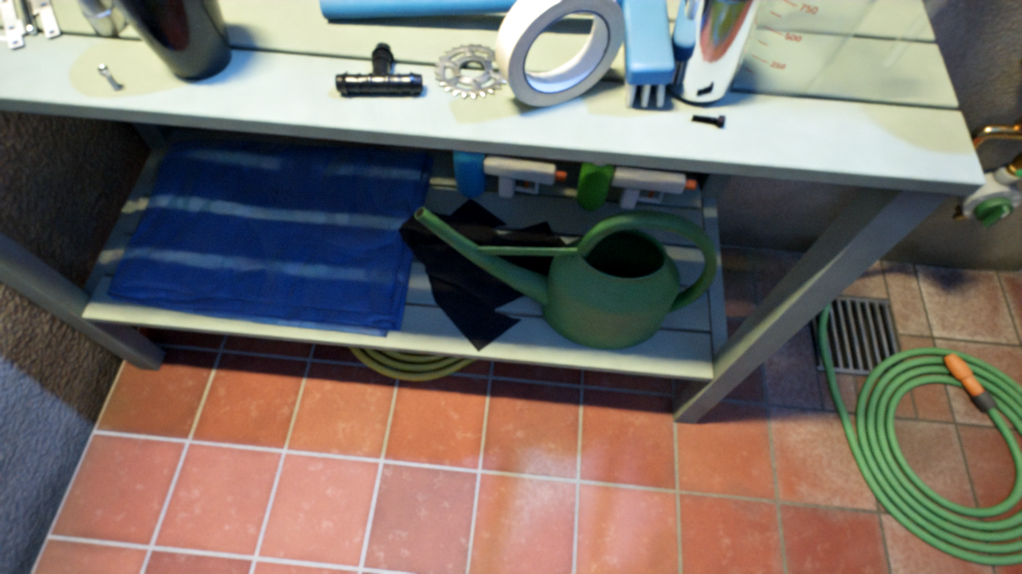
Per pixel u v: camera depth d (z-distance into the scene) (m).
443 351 1.011
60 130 1.050
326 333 1.021
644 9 0.525
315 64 0.555
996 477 1.198
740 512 1.155
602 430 1.225
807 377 1.290
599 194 1.103
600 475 1.182
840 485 1.183
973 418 1.255
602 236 0.818
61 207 1.068
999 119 1.024
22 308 1.006
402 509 1.144
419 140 0.526
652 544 1.124
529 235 1.120
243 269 1.066
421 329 1.029
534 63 0.562
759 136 0.525
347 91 0.527
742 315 1.357
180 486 1.154
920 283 1.409
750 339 0.858
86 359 1.165
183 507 1.137
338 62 0.557
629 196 1.119
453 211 1.148
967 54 0.919
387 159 1.177
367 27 0.581
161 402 1.232
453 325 1.034
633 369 1.003
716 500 1.164
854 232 0.608
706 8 0.453
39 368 1.053
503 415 1.235
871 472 1.189
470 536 1.125
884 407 1.245
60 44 0.560
